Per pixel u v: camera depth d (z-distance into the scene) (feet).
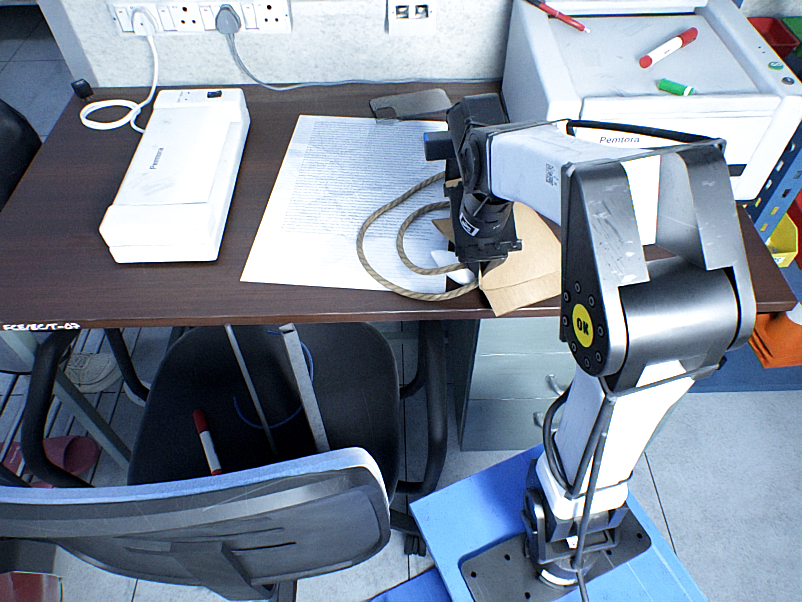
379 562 4.301
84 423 3.668
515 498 2.182
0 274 2.832
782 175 3.018
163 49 3.741
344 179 3.255
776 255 3.806
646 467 4.739
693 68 2.871
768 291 2.709
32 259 2.893
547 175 1.366
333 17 3.609
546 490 1.678
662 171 1.159
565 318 1.217
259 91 3.838
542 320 2.957
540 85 2.735
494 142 1.629
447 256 2.694
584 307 1.128
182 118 3.234
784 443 4.857
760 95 2.596
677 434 4.919
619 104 2.585
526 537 2.061
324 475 1.527
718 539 4.376
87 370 4.704
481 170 1.771
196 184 2.911
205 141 3.114
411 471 4.740
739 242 1.087
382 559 4.314
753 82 2.798
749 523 4.448
